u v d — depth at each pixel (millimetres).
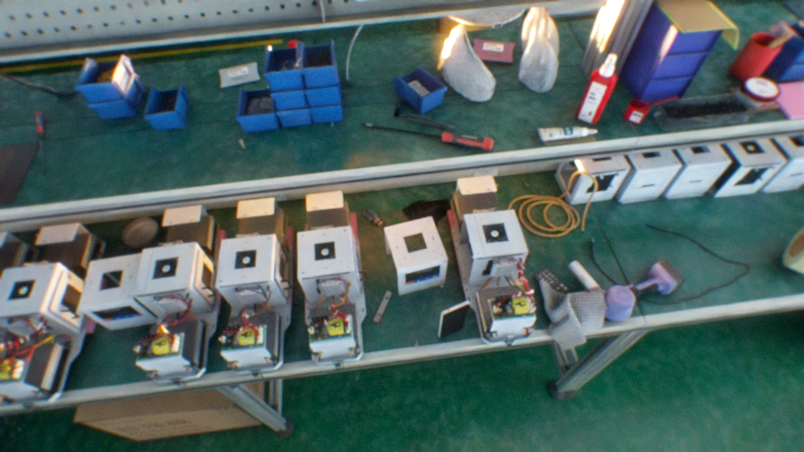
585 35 1415
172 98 1264
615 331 1238
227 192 1125
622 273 1308
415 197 1492
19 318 1074
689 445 1741
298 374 1201
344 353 1144
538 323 1223
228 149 1169
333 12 1069
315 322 1076
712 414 1803
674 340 1985
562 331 1183
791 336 1977
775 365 1906
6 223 1117
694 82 1266
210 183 1102
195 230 1326
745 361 1921
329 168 1118
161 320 1234
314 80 1098
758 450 1721
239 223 1453
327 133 1192
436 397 1879
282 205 1490
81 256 1285
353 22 1044
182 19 1037
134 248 1409
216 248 1366
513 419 1819
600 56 1212
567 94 1253
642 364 1929
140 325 1256
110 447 1804
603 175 1351
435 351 1190
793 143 1443
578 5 3201
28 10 975
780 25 1223
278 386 1760
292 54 1173
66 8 982
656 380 1888
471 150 1139
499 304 1089
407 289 1265
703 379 1884
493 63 1345
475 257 1138
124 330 1249
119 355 1207
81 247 1304
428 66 1347
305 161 1135
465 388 1896
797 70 1229
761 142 1376
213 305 1249
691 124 1163
